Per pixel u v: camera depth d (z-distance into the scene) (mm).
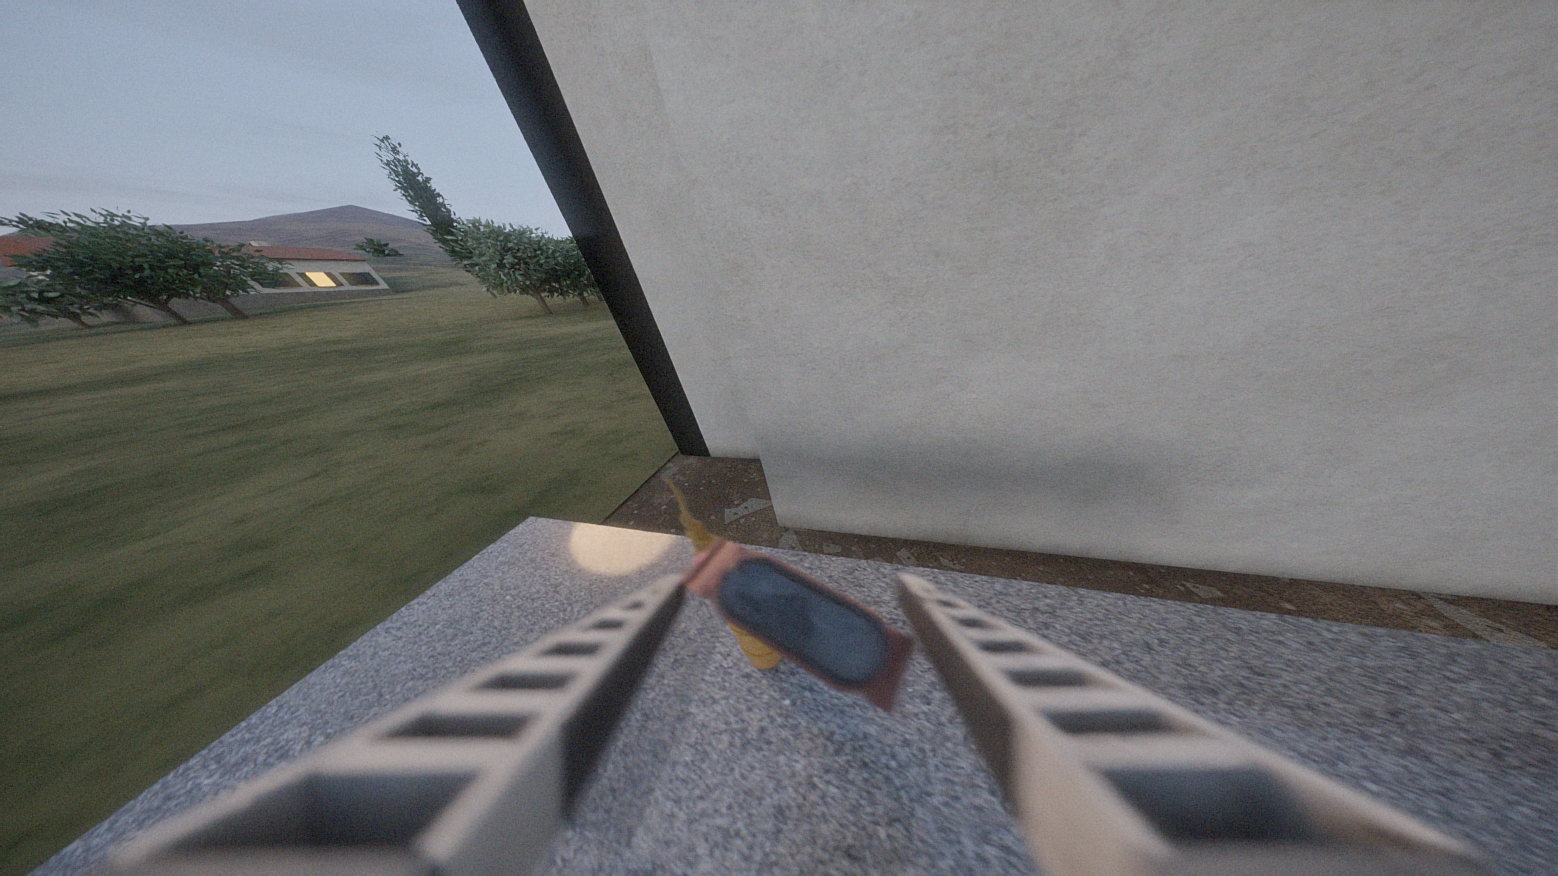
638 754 206
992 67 416
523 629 290
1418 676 210
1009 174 479
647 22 448
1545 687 200
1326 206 439
